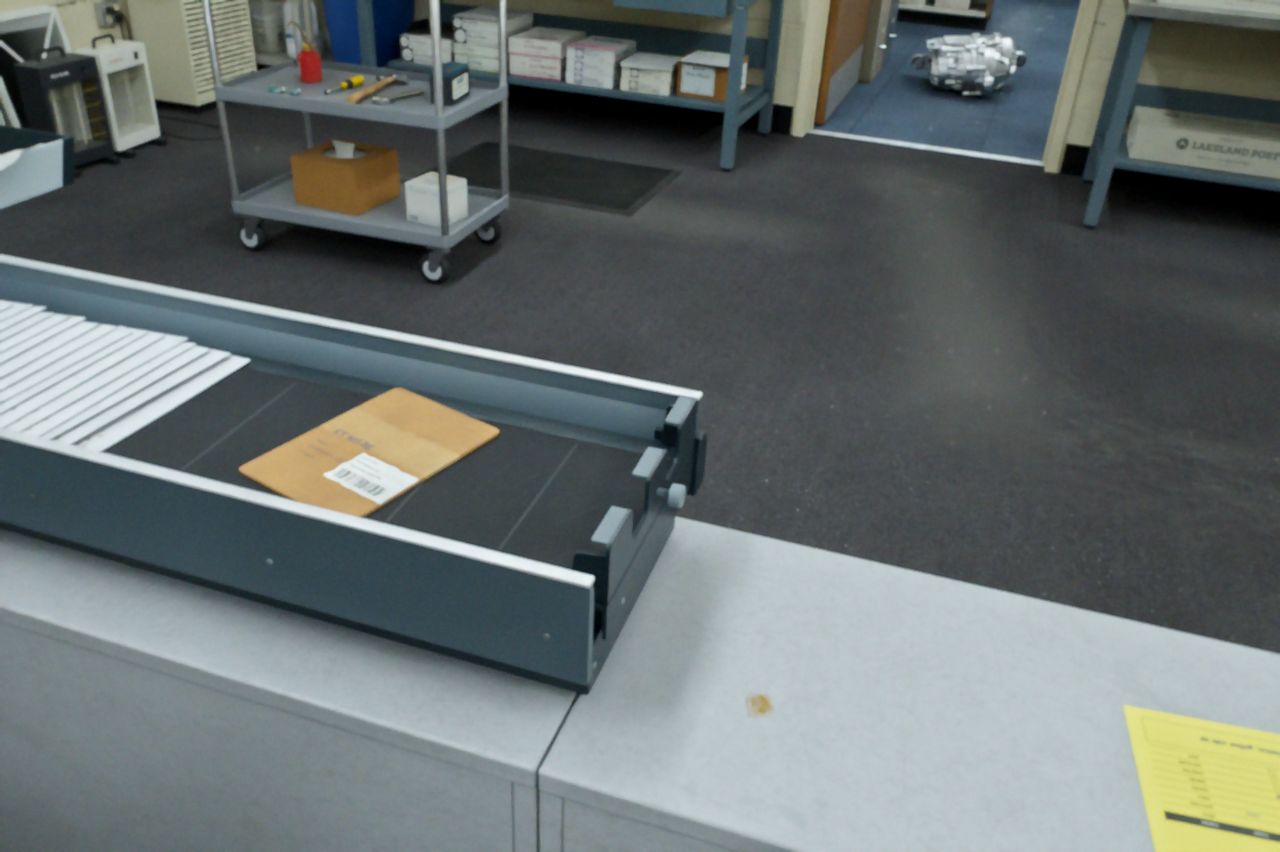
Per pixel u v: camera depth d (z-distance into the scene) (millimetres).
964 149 4760
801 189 4139
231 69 4823
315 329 1178
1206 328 3149
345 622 966
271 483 969
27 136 1718
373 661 947
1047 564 2103
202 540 922
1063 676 969
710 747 878
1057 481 2372
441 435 1056
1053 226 3894
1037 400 2704
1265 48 4024
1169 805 843
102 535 965
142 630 968
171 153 4195
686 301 3148
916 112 5325
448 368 1139
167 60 4610
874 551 2116
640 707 913
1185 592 2044
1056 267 3530
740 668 960
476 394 1129
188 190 3820
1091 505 2294
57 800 1142
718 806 826
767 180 4220
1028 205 4096
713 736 888
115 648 960
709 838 820
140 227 3481
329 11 4774
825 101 4934
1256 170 3793
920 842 804
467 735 877
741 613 1026
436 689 921
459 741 871
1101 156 3756
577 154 4417
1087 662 986
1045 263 3558
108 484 927
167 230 3468
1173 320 3190
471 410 1111
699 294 3198
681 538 1127
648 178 4143
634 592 932
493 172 4123
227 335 1210
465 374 1134
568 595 811
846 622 1021
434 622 875
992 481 2361
